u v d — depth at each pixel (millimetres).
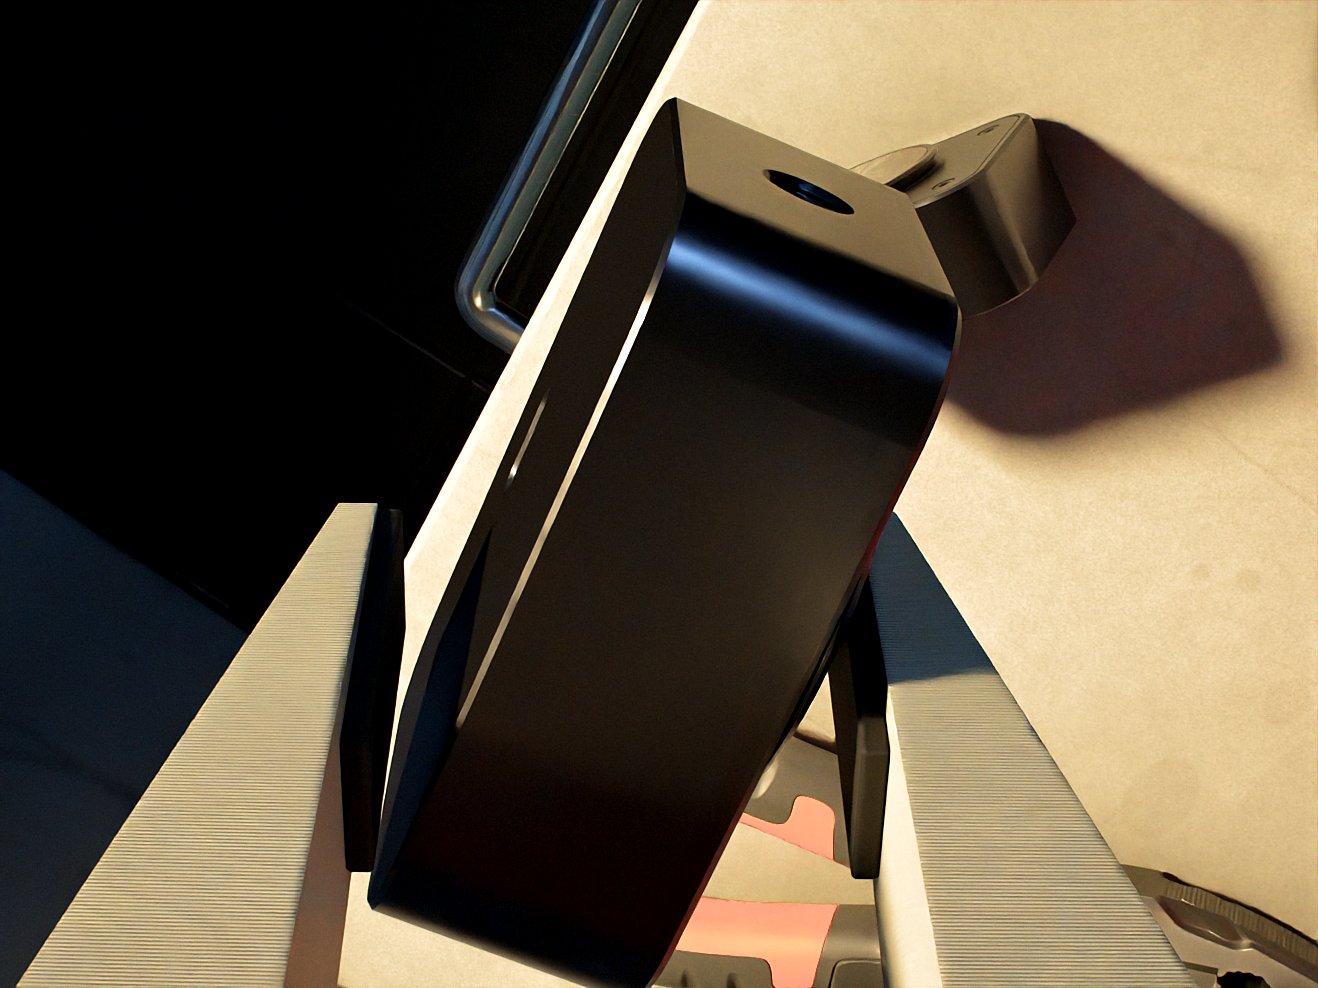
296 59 1492
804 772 506
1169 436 470
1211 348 460
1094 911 155
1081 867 159
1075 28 444
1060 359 471
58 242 1608
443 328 1534
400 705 559
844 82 463
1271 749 489
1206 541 476
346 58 1480
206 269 1577
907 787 167
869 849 182
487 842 182
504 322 597
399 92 1478
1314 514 466
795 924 524
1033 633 497
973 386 479
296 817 162
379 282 1537
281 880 156
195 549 1608
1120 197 454
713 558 174
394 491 1597
